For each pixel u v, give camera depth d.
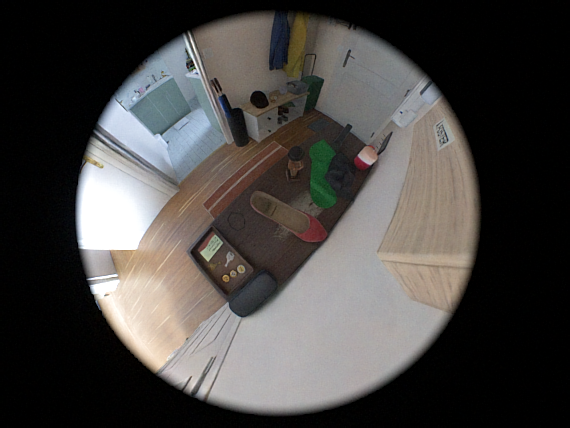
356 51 0.567
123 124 0.478
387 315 0.060
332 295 0.147
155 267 1.039
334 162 0.403
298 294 0.230
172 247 1.119
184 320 0.910
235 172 1.346
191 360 0.209
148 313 0.854
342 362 0.052
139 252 1.059
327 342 0.082
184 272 1.064
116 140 0.394
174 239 1.143
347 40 0.508
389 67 0.499
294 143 1.474
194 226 1.191
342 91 1.140
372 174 0.412
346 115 1.425
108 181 0.456
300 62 0.824
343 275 0.166
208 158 1.396
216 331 0.376
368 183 0.389
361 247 0.180
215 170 1.353
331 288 0.164
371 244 0.161
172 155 1.419
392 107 0.831
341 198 0.401
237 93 0.920
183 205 1.241
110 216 0.584
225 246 0.350
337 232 0.338
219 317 0.611
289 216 0.363
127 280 0.928
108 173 0.430
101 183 0.403
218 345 0.233
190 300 0.988
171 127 1.596
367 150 0.356
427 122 0.068
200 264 0.318
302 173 0.418
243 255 0.350
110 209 0.563
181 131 1.549
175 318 0.900
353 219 0.301
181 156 1.411
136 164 0.628
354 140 0.477
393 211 0.158
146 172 0.754
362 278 0.125
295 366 0.074
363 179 0.425
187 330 0.875
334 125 0.495
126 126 0.521
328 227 0.377
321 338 0.092
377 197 0.250
